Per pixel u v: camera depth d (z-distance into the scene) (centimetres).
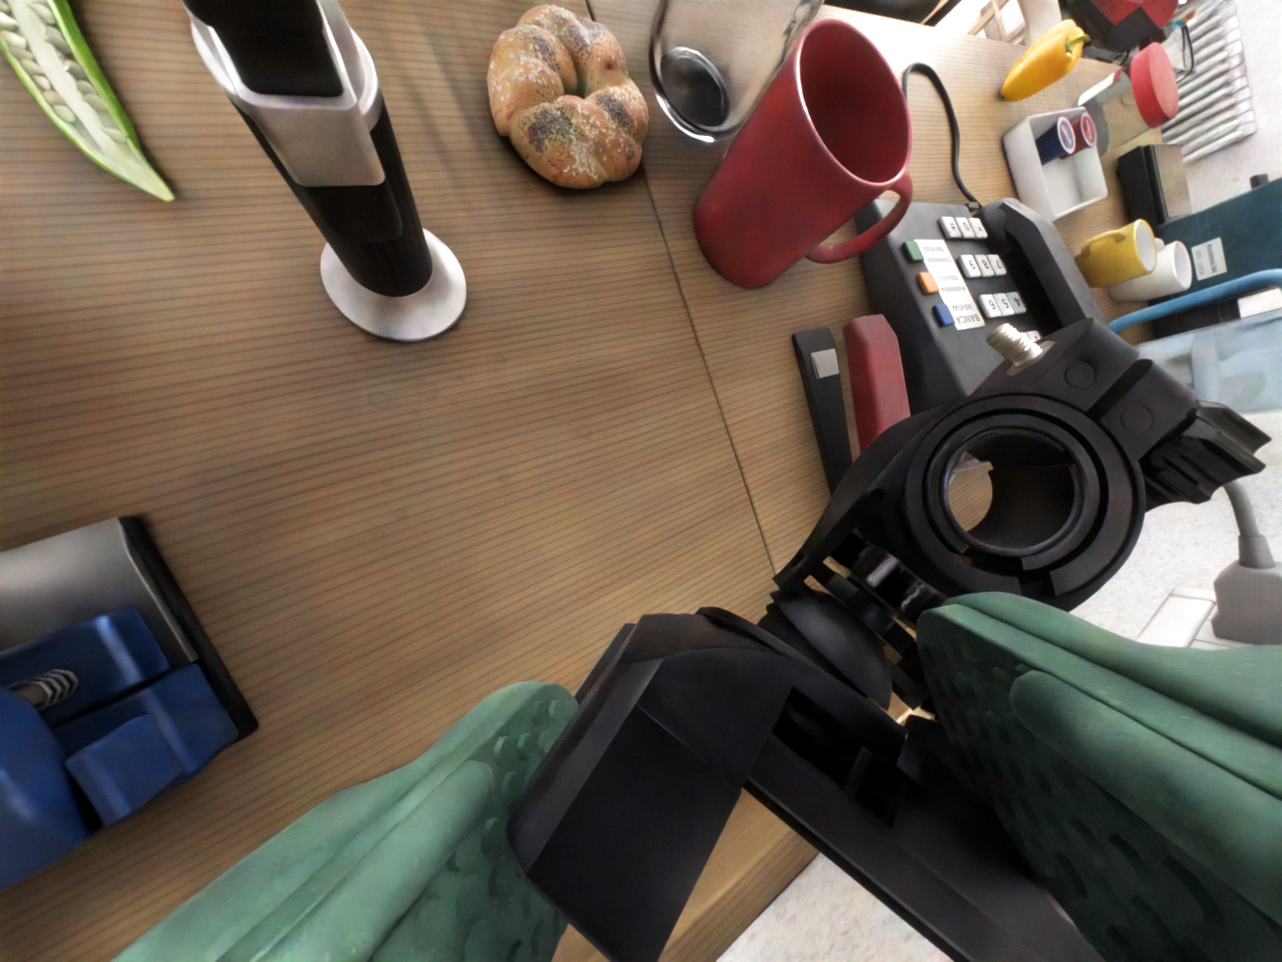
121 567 13.9
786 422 28.0
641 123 21.7
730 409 26.1
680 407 24.5
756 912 19.2
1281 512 34.1
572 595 21.3
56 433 14.1
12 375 13.8
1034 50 38.7
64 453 14.2
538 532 20.7
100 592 13.6
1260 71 154.1
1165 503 6.1
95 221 14.8
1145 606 29.4
